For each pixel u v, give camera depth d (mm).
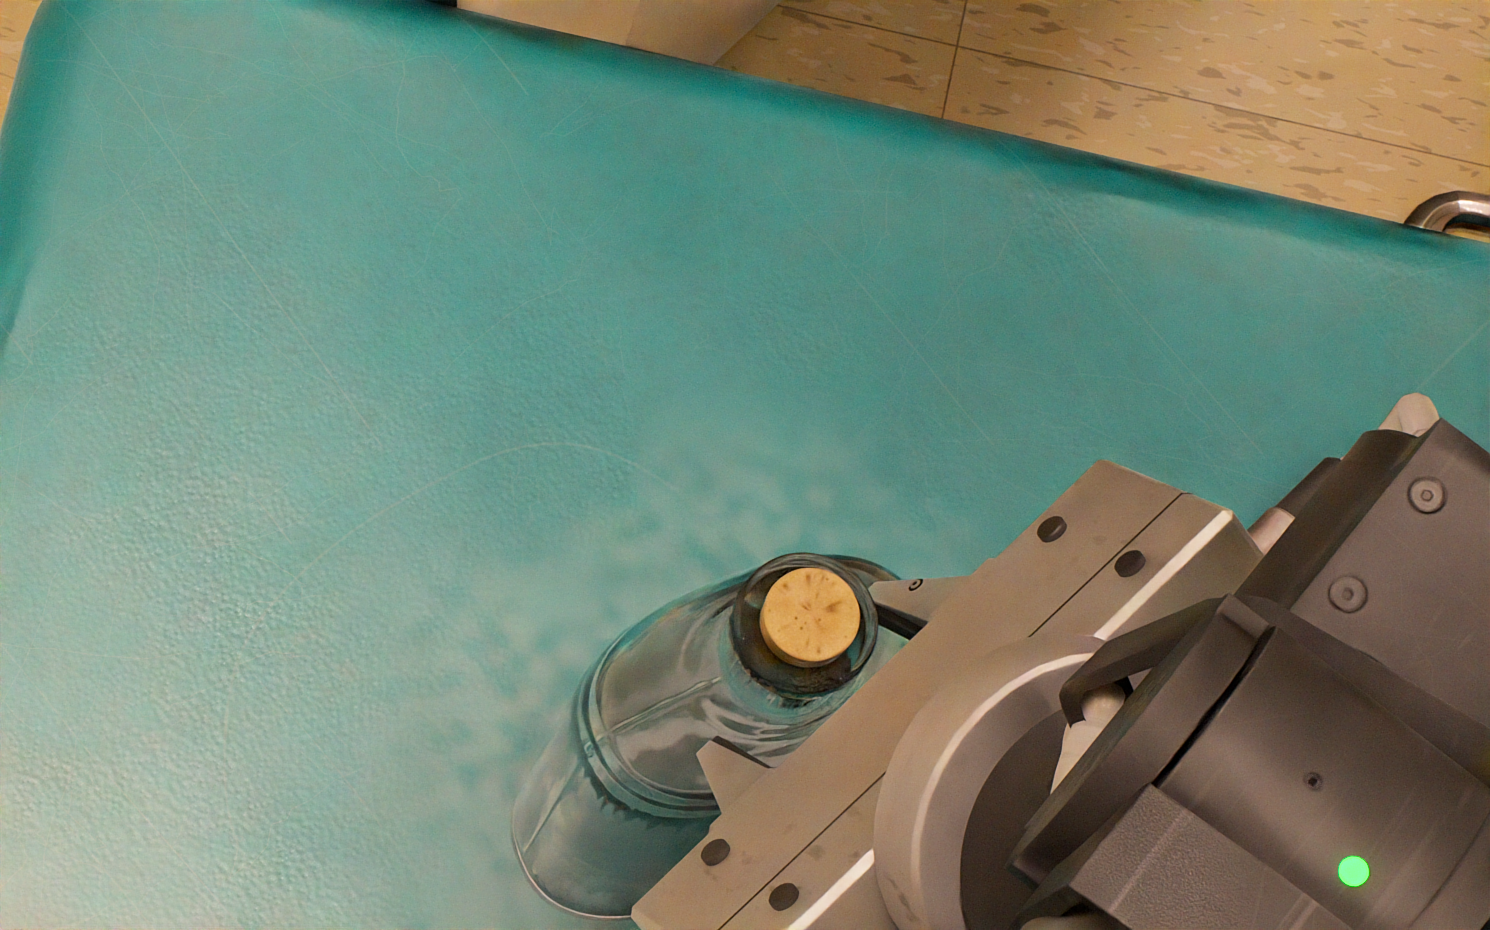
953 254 1135
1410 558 747
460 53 1151
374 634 1110
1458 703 744
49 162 1146
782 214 1138
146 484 1122
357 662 1108
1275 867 682
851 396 1125
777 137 1144
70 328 1133
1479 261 1137
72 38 1154
